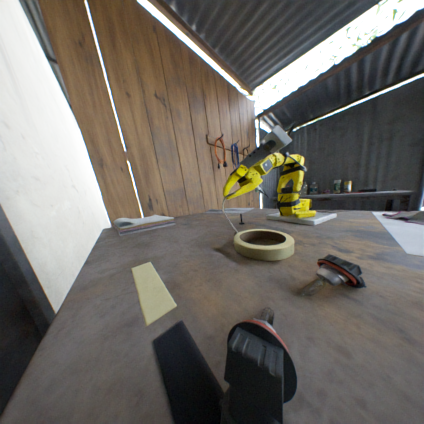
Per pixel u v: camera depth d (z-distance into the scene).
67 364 0.070
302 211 0.399
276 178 2.273
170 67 0.860
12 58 0.841
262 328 0.058
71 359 0.072
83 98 0.600
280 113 1.638
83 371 0.066
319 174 1.842
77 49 0.577
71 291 0.131
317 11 0.815
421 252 0.159
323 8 0.806
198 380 0.060
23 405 0.056
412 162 1.264
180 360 0.067
